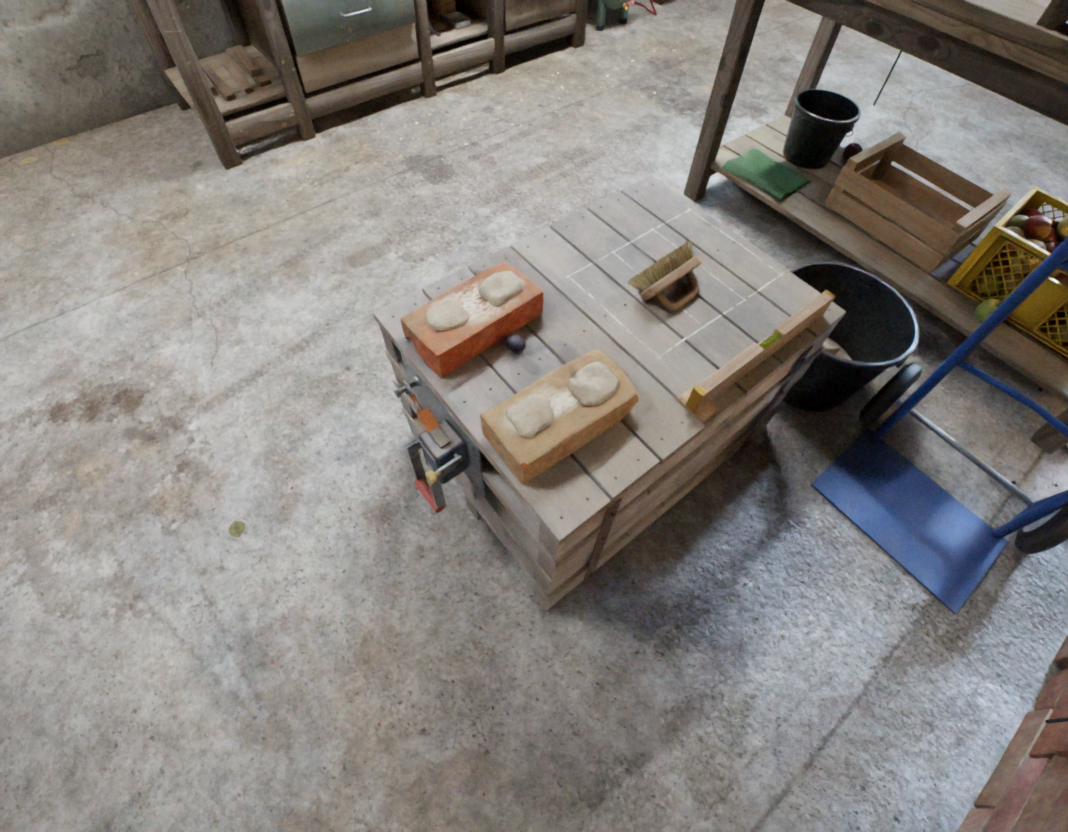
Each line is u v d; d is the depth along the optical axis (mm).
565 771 1026
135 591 1185
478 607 1195
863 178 1658
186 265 1769
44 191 1973
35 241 1818
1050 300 1426
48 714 1045
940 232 1549
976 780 1030
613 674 1126
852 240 1714
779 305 1120
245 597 1188
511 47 2512
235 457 1381
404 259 1813
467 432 941
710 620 1193
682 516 1330
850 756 1051
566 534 831
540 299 1043
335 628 1159
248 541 1259
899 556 1280
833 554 1285
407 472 1374
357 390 1510
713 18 3023
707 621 1191
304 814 974
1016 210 1475
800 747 1058
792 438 1465
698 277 1159
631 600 1213
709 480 1387
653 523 1318
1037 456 1456
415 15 2146
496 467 902
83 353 1553
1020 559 1288
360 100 2232
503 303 1005
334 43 1998
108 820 955
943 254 1574
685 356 1035
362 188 2025
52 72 2019
